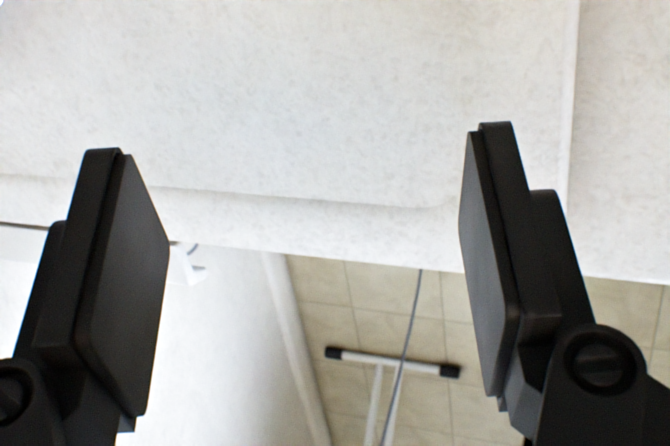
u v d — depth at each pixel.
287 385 1.831
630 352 0.094
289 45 0.249
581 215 0.278
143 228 0.127
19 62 0.296
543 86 0.228
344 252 0.304
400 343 1.780
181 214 0.321
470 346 1.705
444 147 0.256
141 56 0.273
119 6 0.262
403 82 0.244
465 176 0.127
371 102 0.253
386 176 0.272
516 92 0.232
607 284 1.456
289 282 1.756
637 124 0.247
